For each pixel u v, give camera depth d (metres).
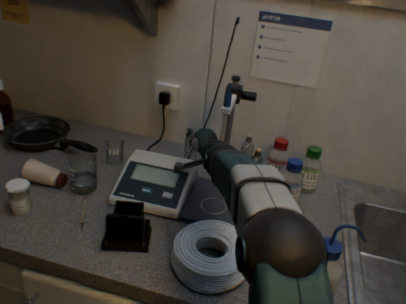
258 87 1.212
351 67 1.112
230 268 0.764
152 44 1.242
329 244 0.690
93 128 1.359
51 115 1.478
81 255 0.828
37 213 0.934
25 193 0.919
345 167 1.255
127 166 1.042
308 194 1.119
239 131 1.298
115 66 1.312
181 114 1.327
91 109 1.417
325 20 1.072
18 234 0.865
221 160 0.635
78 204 0.979
